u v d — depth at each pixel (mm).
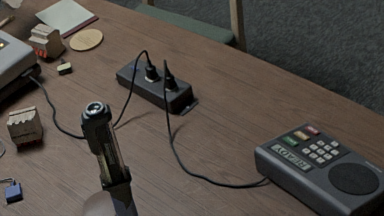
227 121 1817
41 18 2396
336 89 2892
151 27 2188
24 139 1970
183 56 2046
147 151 1828
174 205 1682
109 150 1463
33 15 2433
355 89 2860
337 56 3027
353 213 1441
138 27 2207
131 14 2267
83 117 1417
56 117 2023
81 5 2389
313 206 1537
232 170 1701
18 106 2109
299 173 1548
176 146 1810
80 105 2028
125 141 1876
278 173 1594
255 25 3334
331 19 3211
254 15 3390
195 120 1853
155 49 2106
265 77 1888
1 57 2108
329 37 3127
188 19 2629
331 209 1479
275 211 1582
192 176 1726
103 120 1410
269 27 3295
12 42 2146
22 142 1975
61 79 2137
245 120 1801
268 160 1607
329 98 1766
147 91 1930
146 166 1794
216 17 3462
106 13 2312
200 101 1897
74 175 1846
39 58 2245
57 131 1981
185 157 1775
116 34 2214
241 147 1742
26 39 2342
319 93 1788
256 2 3458
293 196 1594
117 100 1997
